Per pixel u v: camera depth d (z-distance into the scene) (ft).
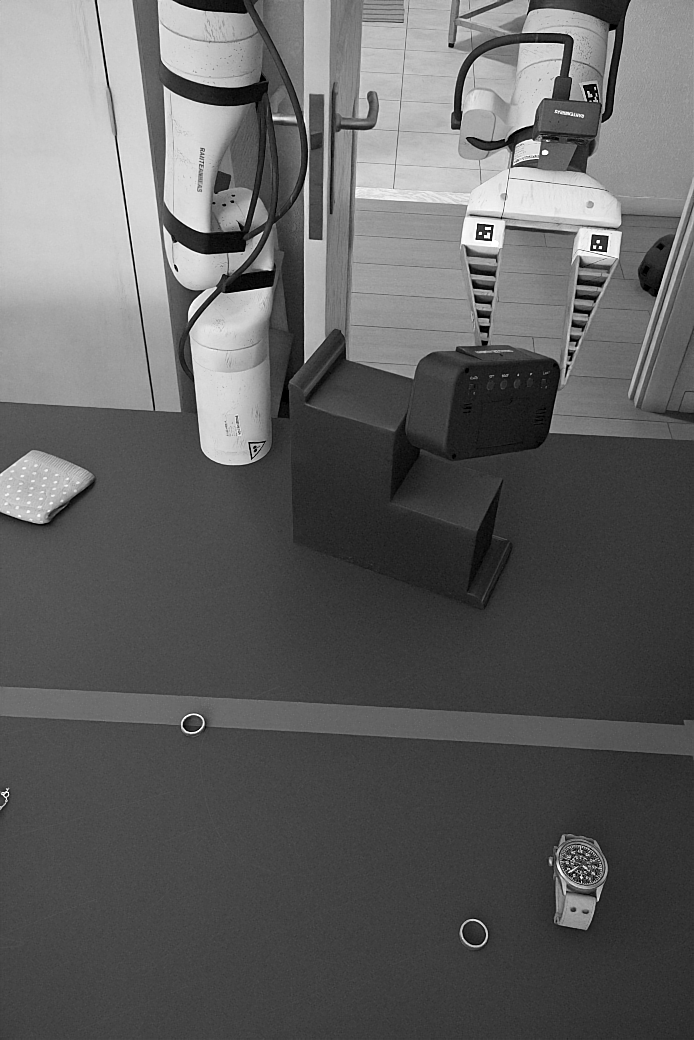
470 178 12.050
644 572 3.517
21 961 2.447
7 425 4.021
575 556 3.566
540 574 3.492
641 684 3.143
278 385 7.394
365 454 3.094
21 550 3.494
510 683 3.127
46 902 2.557
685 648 3.261
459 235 10.932
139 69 4.922
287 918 2.543
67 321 6.015
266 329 3.563
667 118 10.664
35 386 6.393
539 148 2.436
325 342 3.192
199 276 3.239
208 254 3.169
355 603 3.358
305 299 4.897
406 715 3.021
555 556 3.562
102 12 4.750
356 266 10.337
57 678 3.084
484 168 12.280
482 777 2.870
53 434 3.988
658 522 3.717
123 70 4.931
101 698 3.031
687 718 3.052
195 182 3.000
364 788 2.829
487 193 2.471
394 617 3.317
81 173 5.331
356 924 2.538
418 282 10.131
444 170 12.200
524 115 2.447
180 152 2.960
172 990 2.406
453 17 15.297
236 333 3.452
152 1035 2.331
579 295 2.512
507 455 3.987
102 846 2.674
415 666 3.165
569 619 3.338
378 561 3.418
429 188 11.805
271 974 2.440
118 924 2.519
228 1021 2.358
